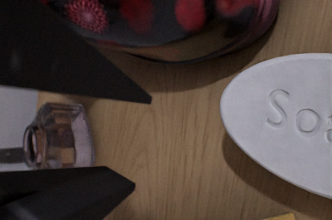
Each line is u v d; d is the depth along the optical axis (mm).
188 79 255
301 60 161
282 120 169
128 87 74
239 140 181
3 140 472
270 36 205
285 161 168
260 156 176
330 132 154
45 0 229
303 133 163
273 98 171
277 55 202
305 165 162
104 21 230
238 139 181
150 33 215
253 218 216
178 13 195
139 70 297
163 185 277
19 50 53
